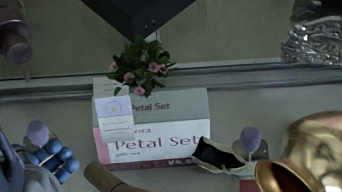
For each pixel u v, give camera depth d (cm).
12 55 102.9
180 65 154.9
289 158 89.8
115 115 121.2
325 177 88.0
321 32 101.8
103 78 119.4
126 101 118.8
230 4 235.5
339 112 92.0
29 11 237.2
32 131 116.2
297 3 108.7
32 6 238.2
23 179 73.2
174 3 111.3
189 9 235.1
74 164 92.8
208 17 233.3
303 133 90.0
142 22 108.7
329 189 88.1
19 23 104.7
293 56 106.3
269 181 94.3
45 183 79.4
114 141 126.6
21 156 89.4
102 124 122.7
